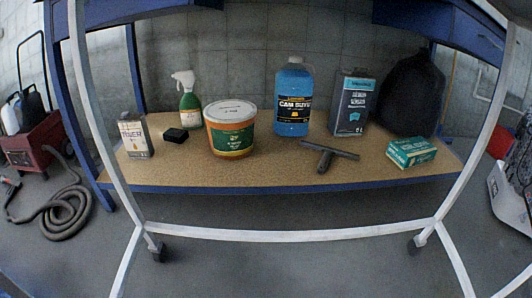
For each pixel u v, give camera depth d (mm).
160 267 585
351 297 524
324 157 784
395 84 923
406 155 737
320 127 1029
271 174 737
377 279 565
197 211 806
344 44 1034
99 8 342
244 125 724
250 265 630
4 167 809
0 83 755
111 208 736
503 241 538
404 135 956
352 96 855
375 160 818
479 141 365
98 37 869
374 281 561
